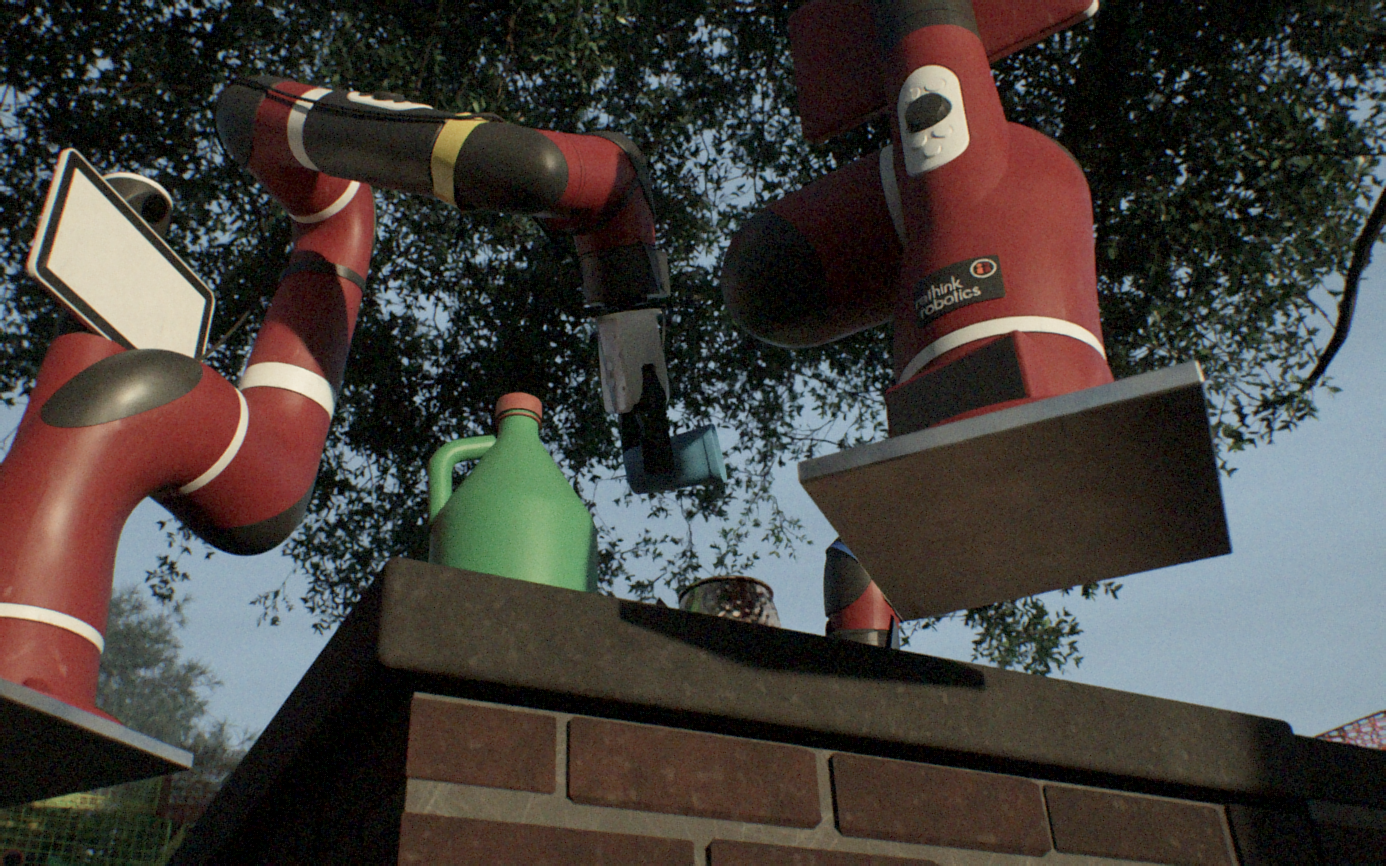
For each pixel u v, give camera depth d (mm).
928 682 944
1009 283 810
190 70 6958
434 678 776
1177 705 1061
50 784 1139
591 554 1076
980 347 777
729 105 11485
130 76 6967
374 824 782
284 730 950
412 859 718
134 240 1350
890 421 801
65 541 1116
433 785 747
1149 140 5228
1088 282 842
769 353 9150
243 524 1309
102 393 1161
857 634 1491
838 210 1022
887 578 853
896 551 820
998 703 966
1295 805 1094
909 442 724
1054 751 969
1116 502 776
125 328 1308
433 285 6902
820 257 1025
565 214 1287
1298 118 4724
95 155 7450
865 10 1110
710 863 802
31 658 1058
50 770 1108
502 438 1140
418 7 9316
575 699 814
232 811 1067
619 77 10634
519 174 1229
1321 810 1110
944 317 814
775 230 1047
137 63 6263
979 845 910
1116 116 4501
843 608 1533
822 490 749
